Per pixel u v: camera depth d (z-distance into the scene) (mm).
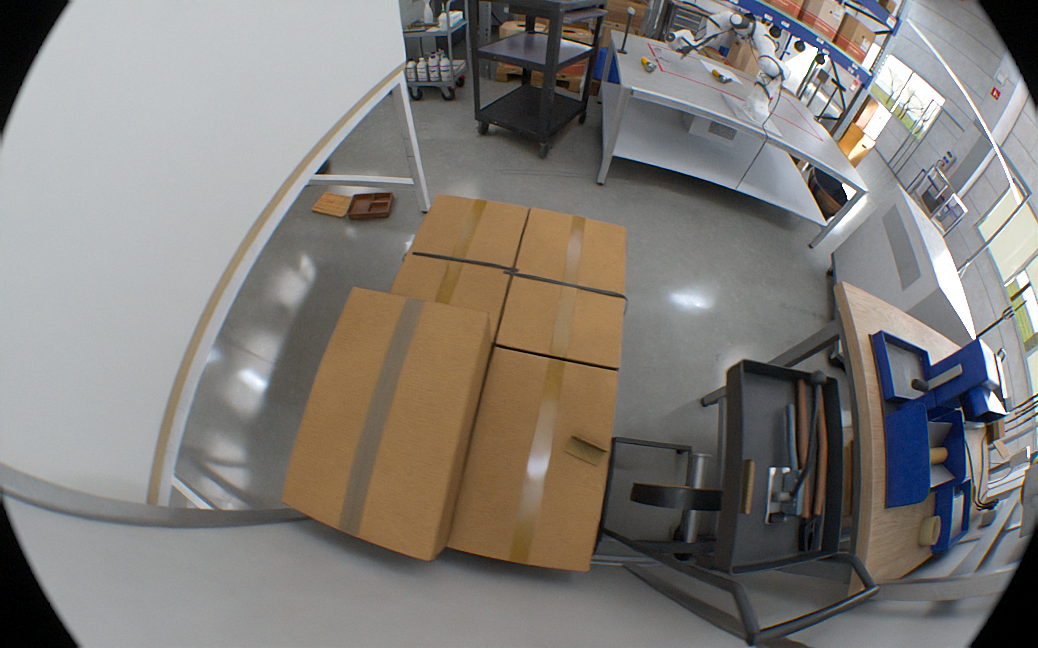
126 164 217
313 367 1342
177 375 421
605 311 1046
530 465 821
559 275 1099
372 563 562
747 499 429
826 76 2012
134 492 257
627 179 2031
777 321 1595
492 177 1955
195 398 1185
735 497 434
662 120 2075
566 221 1216
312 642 210
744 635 326
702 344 1502
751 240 1878
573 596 631
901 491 311
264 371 1306
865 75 1315
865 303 583
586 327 1016
